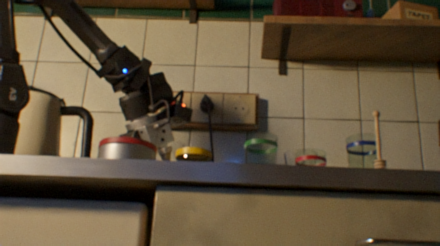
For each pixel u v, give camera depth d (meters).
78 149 1.341
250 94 1.355
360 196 0.731
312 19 1.251
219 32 1.461
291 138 1.334
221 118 1.323
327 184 0.725
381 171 0.730
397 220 0.716
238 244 0.711
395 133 1.331
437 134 1.326
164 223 0.725
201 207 0.732
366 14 1.474
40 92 1.051
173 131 1.352
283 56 1.394
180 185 0.764
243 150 1.326
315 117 1.354
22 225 0.757
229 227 0.720
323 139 1.330
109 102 1.389
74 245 0.744
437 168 1.292
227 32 1.460
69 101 1.394
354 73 1.399
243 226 0.720
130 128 1.048
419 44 1.314
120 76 1.040
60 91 1.406
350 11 1.323
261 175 0.733
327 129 1.340
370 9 1.436
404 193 0.746
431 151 1.309
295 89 1.387
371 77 1.393
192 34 1.462
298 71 1.407
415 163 1.299
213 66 1.423
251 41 1.447
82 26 1.024
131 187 0.790
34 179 0.772
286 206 0.729
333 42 1.325
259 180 0.731
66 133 1.359
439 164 1.296
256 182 0.730
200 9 1.497
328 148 1.321
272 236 0.713
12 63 0.914
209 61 1.427
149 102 1.068
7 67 0.884
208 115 1.229
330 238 0.710
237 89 1.392
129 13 1.499
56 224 0.756
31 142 0.998
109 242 0.744
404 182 0.723
